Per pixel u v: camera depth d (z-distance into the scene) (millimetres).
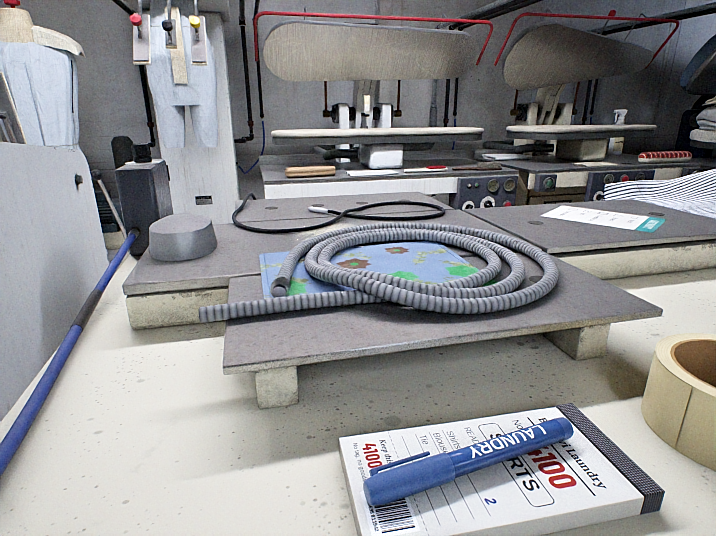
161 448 292
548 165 2465
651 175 2446
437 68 2486
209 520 241
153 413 326
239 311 353
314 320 355
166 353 405
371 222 655
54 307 610
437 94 3182
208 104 2072
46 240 604
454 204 2276
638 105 3600
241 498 255
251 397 343
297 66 2313
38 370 553
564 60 2610
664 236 578
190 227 503
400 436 283
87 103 2693
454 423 295
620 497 239
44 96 1935
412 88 3126
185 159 2417
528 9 3142
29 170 574
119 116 2755
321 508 248
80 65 2623
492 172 2253
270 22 2786
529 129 2447
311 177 2085
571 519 232
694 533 232
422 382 361
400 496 231
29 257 555
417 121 3210
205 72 2015
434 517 227
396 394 346
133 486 263
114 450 291
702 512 244
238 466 277
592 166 2395
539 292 383
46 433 306
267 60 2254
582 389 351
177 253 494
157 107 2033
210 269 468
